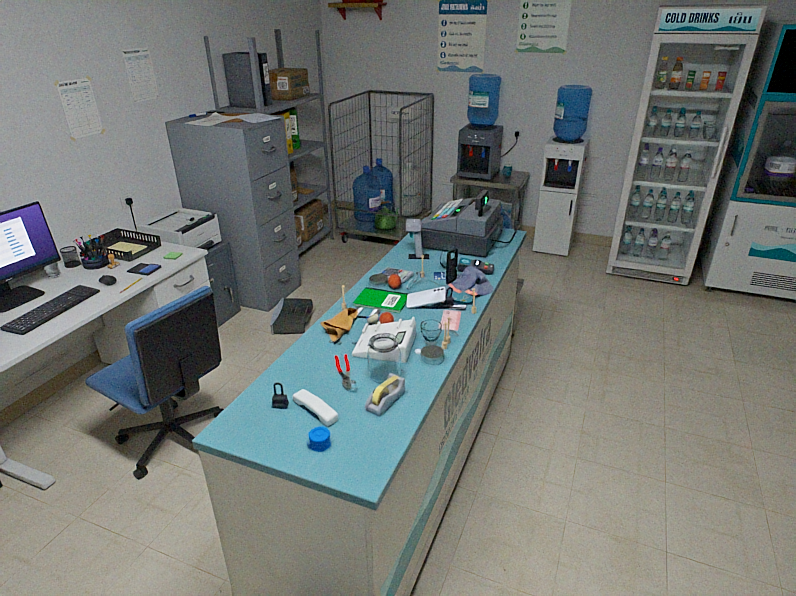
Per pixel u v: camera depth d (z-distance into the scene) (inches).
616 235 170.27
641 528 94.82
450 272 97.85
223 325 154.15
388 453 62.08
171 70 143.04
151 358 91.50
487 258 107.47
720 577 86.96
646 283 173.96
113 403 125.11
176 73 144.73
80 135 122.78
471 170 188.87
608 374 132.81
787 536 93.39
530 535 93.71
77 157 123.14
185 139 143.60
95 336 133.50
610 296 166.76
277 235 157.59
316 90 208.17
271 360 139.14
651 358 138.47
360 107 212.32
